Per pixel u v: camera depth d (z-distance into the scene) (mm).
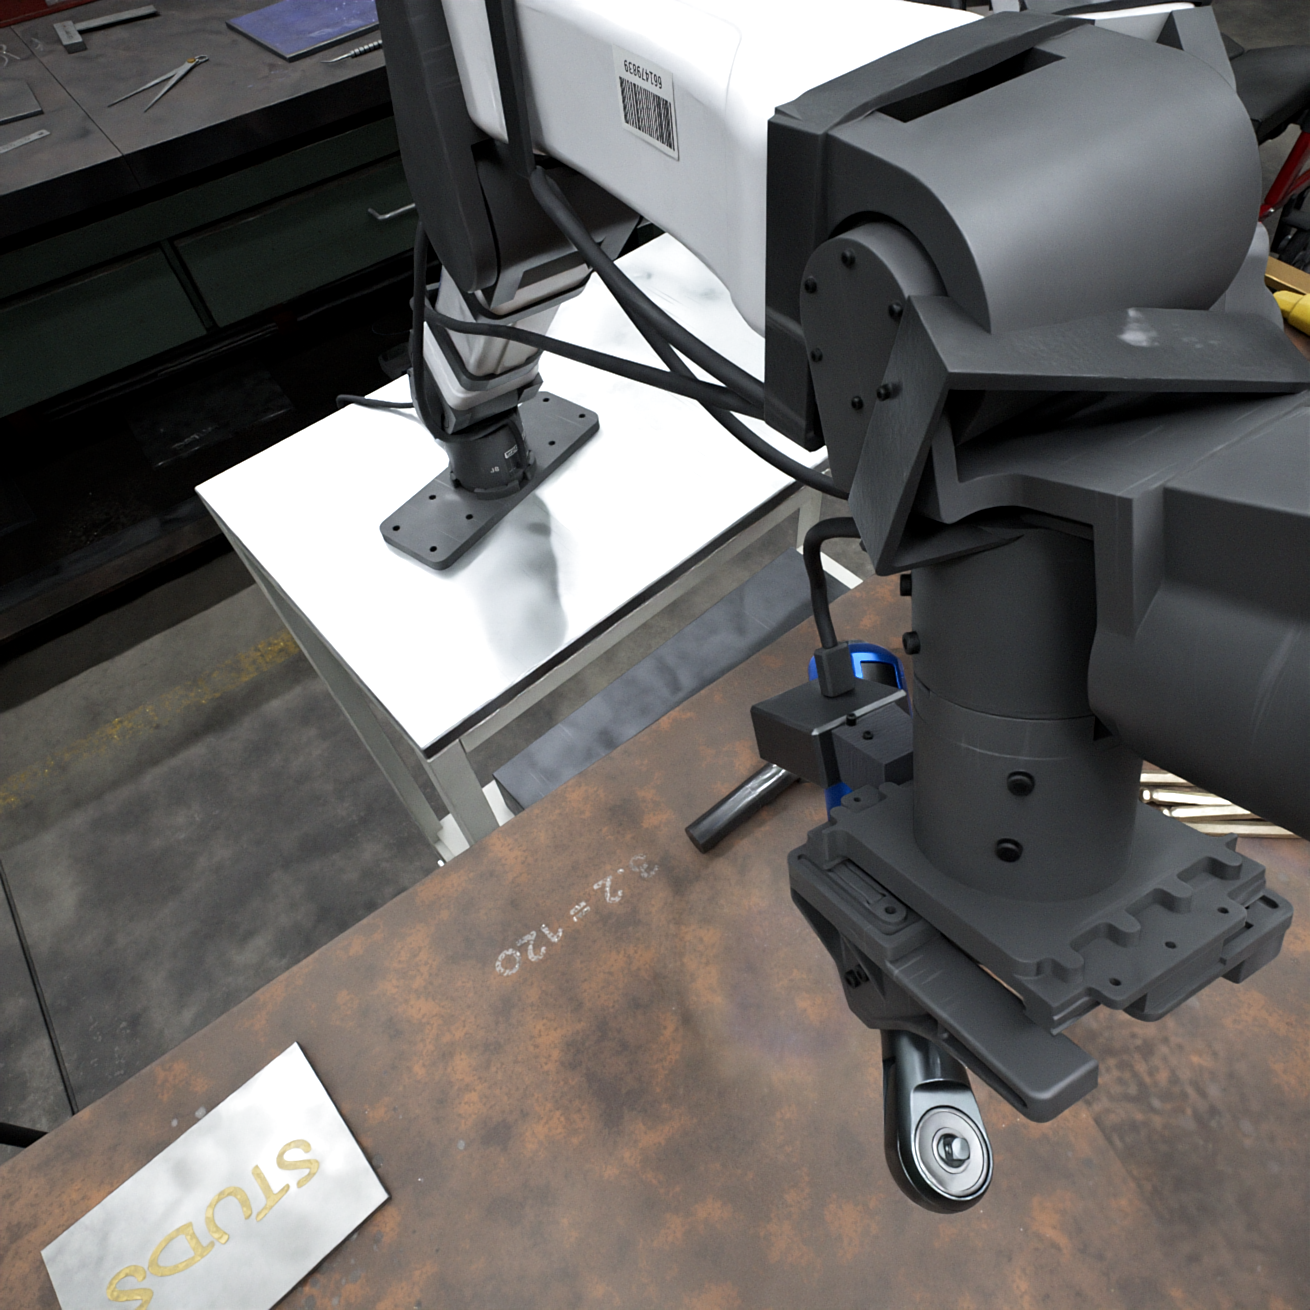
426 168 342
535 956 523
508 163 336
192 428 1841
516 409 668
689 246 240
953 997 238
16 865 1531
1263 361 165
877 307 163
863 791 292
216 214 1329
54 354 1316
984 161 152
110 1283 440
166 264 1329
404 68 310
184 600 1863
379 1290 436
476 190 329
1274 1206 433
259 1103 482
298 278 1454
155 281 1334
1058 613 194
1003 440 187
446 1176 461
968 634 206
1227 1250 424
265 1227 449
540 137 288
